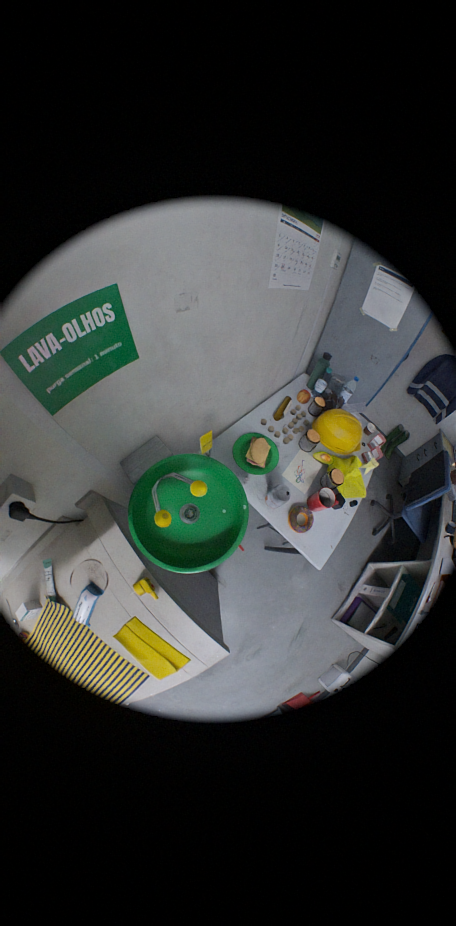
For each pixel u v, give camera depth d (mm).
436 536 755
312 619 882
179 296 238
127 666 230
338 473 576
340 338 711
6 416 153
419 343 702
